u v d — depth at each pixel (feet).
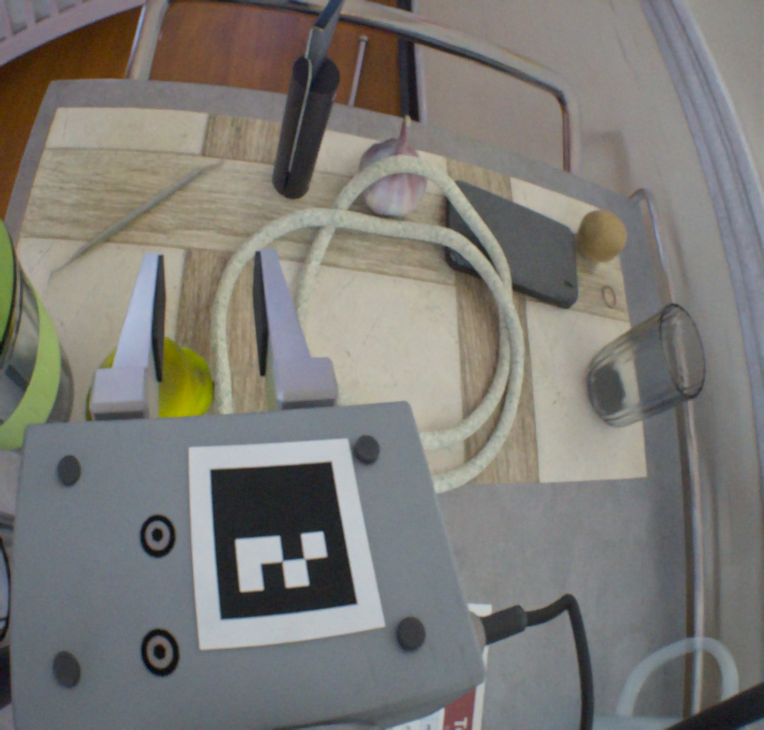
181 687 0.254
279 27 5.164
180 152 1.158
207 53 4.765
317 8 1.376
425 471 0.393
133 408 0.370
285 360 0.436
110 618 0.262
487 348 1.306
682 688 1.267
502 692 1.088
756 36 1.251
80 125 1.078
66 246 1.001
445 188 1.225
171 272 1.080
